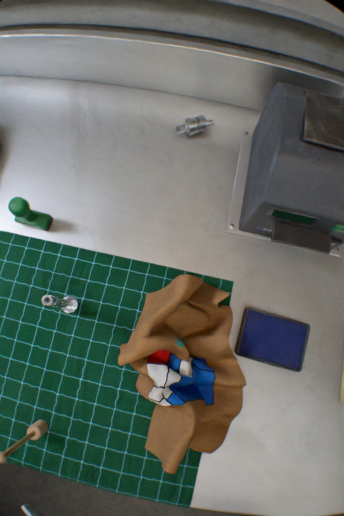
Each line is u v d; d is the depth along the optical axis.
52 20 0.392
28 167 0.446
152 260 0.410
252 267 0.407
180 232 0.420
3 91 0.486
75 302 0.378
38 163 0.448
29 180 0.440
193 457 0.348
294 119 0.294
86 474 0.340
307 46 0.354
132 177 0.441
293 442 0.352
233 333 0.386
